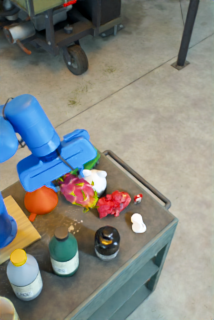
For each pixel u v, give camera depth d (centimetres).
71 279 110.6
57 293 107.9
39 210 123.0
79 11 308.2
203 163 245.1
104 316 139.1
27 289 99.9
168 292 190.0
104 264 113.9
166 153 249.5
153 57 318.1
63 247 99.1
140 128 263.7
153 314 183.0
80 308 106.0
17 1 239.0
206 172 240.3
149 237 120.3
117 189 131.8
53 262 104.8
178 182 234.3
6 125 77.1
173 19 357.1
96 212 125.5
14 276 95.3
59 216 124.0
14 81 291.0
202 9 369.9
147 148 251.7
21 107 77.8
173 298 188.2
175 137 259.2
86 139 89.4
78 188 95.4
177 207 222.4
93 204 96.5
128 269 117.2
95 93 286.0
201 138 259.5
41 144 83.3
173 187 231.7
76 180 96.3
